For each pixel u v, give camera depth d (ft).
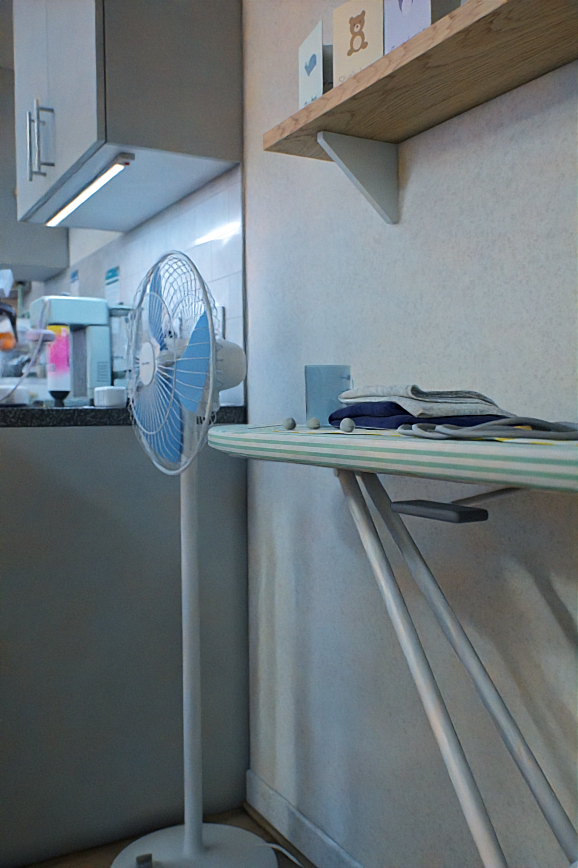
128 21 5.490
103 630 5.524
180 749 5.824
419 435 2.319
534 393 3.542
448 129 3.986
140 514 5.628
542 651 3.540
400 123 4.020
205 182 6.442
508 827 3.749
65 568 5.387
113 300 8.650
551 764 3.512
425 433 2.283
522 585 3.633
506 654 3.732
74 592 5.421
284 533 5.554
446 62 3.311
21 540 5.244
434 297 4.111
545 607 3.518
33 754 5.320
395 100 3.717
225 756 6.000
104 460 5.494
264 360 5.745
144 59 5.552
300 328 5.293
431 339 4.140
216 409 5.134
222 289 6.251
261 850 5.358
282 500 5.566
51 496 5.329
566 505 3.403
